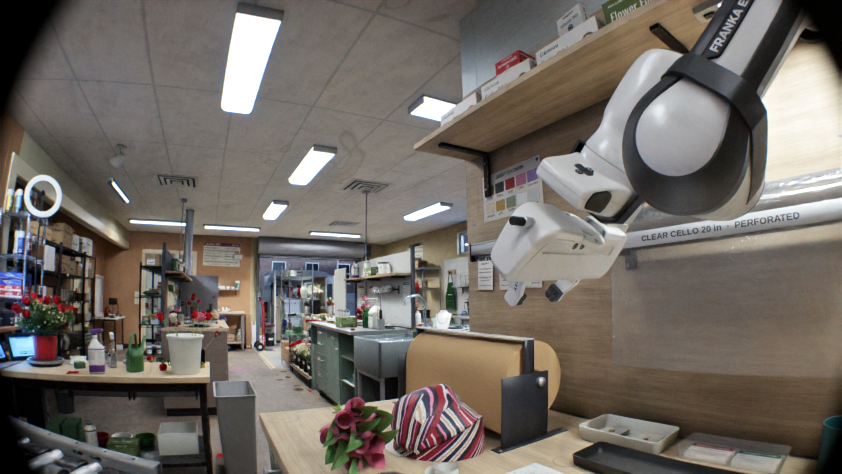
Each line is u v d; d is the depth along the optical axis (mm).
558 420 962
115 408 3372
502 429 790
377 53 2263
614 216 377
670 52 307
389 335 3931
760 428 573
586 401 963
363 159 4194
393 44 2175
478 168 1416
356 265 5377
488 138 1236
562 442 804
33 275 3745
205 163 4010
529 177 1189
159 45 1887
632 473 559
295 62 2297
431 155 4118
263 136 3430
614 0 711
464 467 707
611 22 658
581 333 998
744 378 621
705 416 683
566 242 403
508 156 1277
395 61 2361
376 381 3558
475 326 1394
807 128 517
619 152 355
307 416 1030
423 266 8771
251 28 1808
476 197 1421
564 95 936
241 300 9120
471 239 1438
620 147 354
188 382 2097
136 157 3594
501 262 398
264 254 9479
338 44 2145
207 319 2365
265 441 3085
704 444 635
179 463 2016
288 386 5255
